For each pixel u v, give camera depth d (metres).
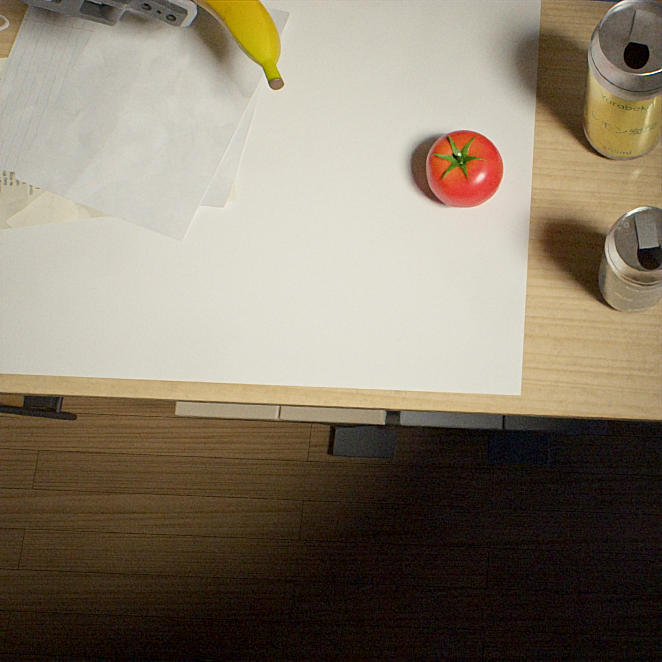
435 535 1.354
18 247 0.538
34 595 1.324
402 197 0.550
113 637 1.312
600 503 1.369
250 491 1.364
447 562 1.345
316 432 1.387
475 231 0.546
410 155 0.557
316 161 0.555
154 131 0.555
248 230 0.543
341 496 1.365
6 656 1.303
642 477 1.380
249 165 0.553
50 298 0.531
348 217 0.546
